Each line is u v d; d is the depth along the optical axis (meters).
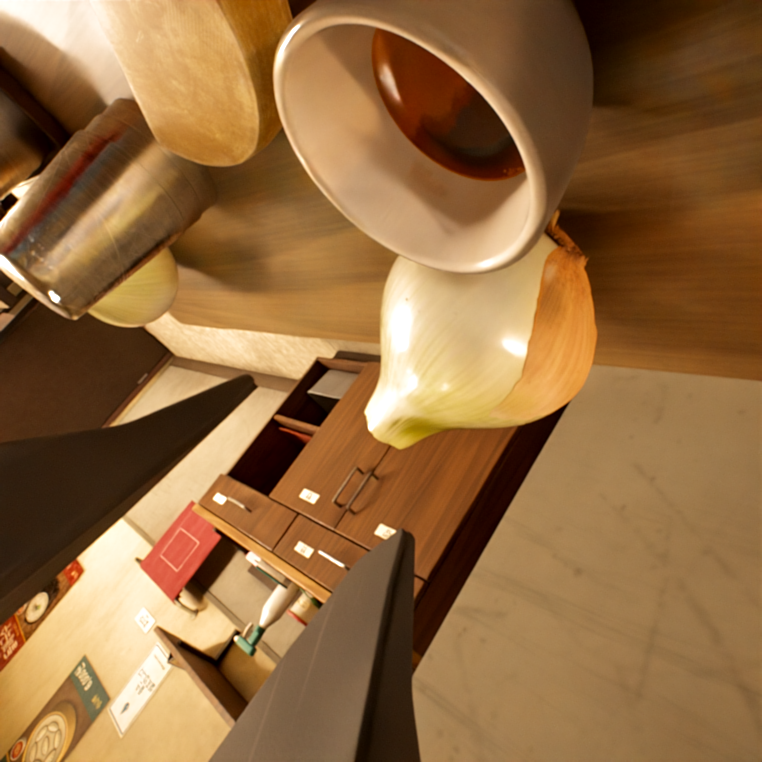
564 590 0.476
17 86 0.390
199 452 3.565
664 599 0.430
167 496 3.439
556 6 0.131
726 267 0.194
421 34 0.116
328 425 2.185
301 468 2.107
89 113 0.370
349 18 0.122
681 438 0.503
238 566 2.641
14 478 0.058
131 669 2.617
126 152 0.316
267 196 0.326
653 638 0.418
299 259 0.366
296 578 1.758
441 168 0.183
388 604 0.087
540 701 0.434
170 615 2.704
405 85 0.168
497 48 0.119
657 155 0.176
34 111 0.396
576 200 0.206
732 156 0.164
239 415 3.578
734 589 0.408
